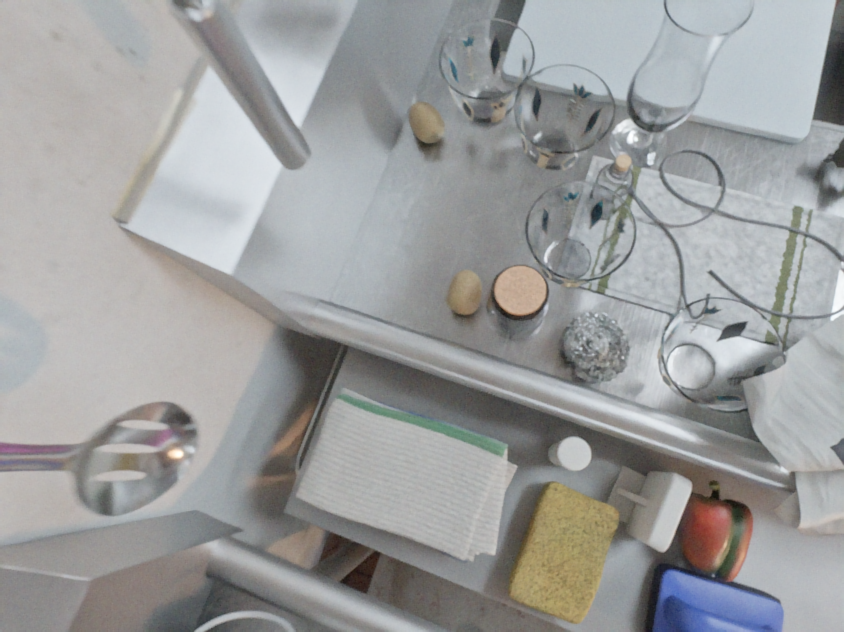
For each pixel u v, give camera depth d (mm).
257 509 798
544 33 685
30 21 282
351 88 515
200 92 407
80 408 400
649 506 564
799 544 591
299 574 528
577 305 600
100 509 270
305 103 448
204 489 622
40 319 344
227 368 588
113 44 333
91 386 403
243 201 421
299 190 479
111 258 384
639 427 527
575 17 687
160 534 495
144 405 277
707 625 518
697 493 615
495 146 663
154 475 315
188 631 539
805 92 627
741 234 598
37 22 286
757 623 552
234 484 695
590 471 632
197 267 437
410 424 597
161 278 441
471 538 559
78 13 306
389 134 652
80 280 364
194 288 487
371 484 584
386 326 582
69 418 392
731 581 578
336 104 496
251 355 631
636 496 590
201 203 406
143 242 409
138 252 407
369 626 503
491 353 595
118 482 290
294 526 1000
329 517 648
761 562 590
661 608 564
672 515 528
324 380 909
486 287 616
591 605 595
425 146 673
